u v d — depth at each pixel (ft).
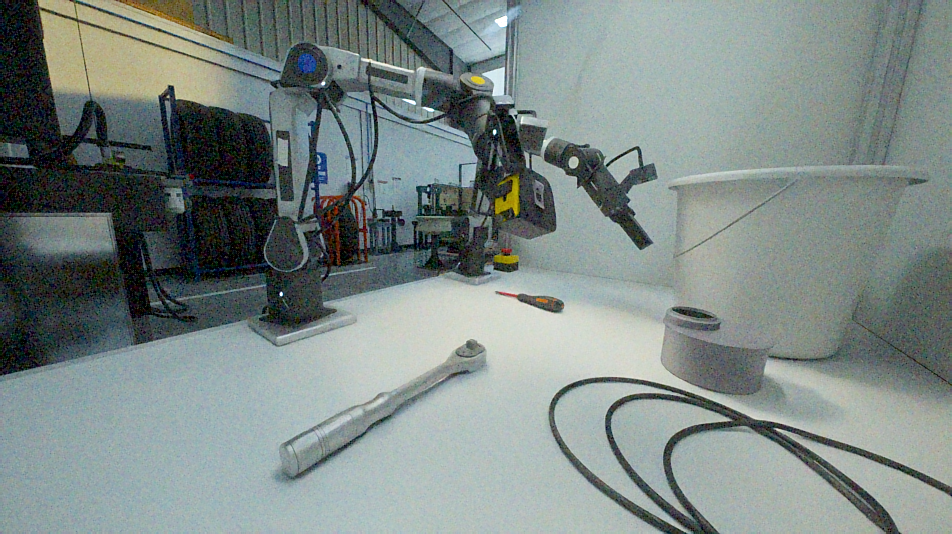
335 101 1.658
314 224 1.751
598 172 1.942
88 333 2.903
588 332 1.739
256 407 1.017
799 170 1.226
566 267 3.521
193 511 0.662
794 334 1.392
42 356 2.694
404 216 24.840
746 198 1.395
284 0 21.722
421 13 29.905
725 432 0.948
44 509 0.652
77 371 1.200
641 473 0.791
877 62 1.927
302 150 1.582
